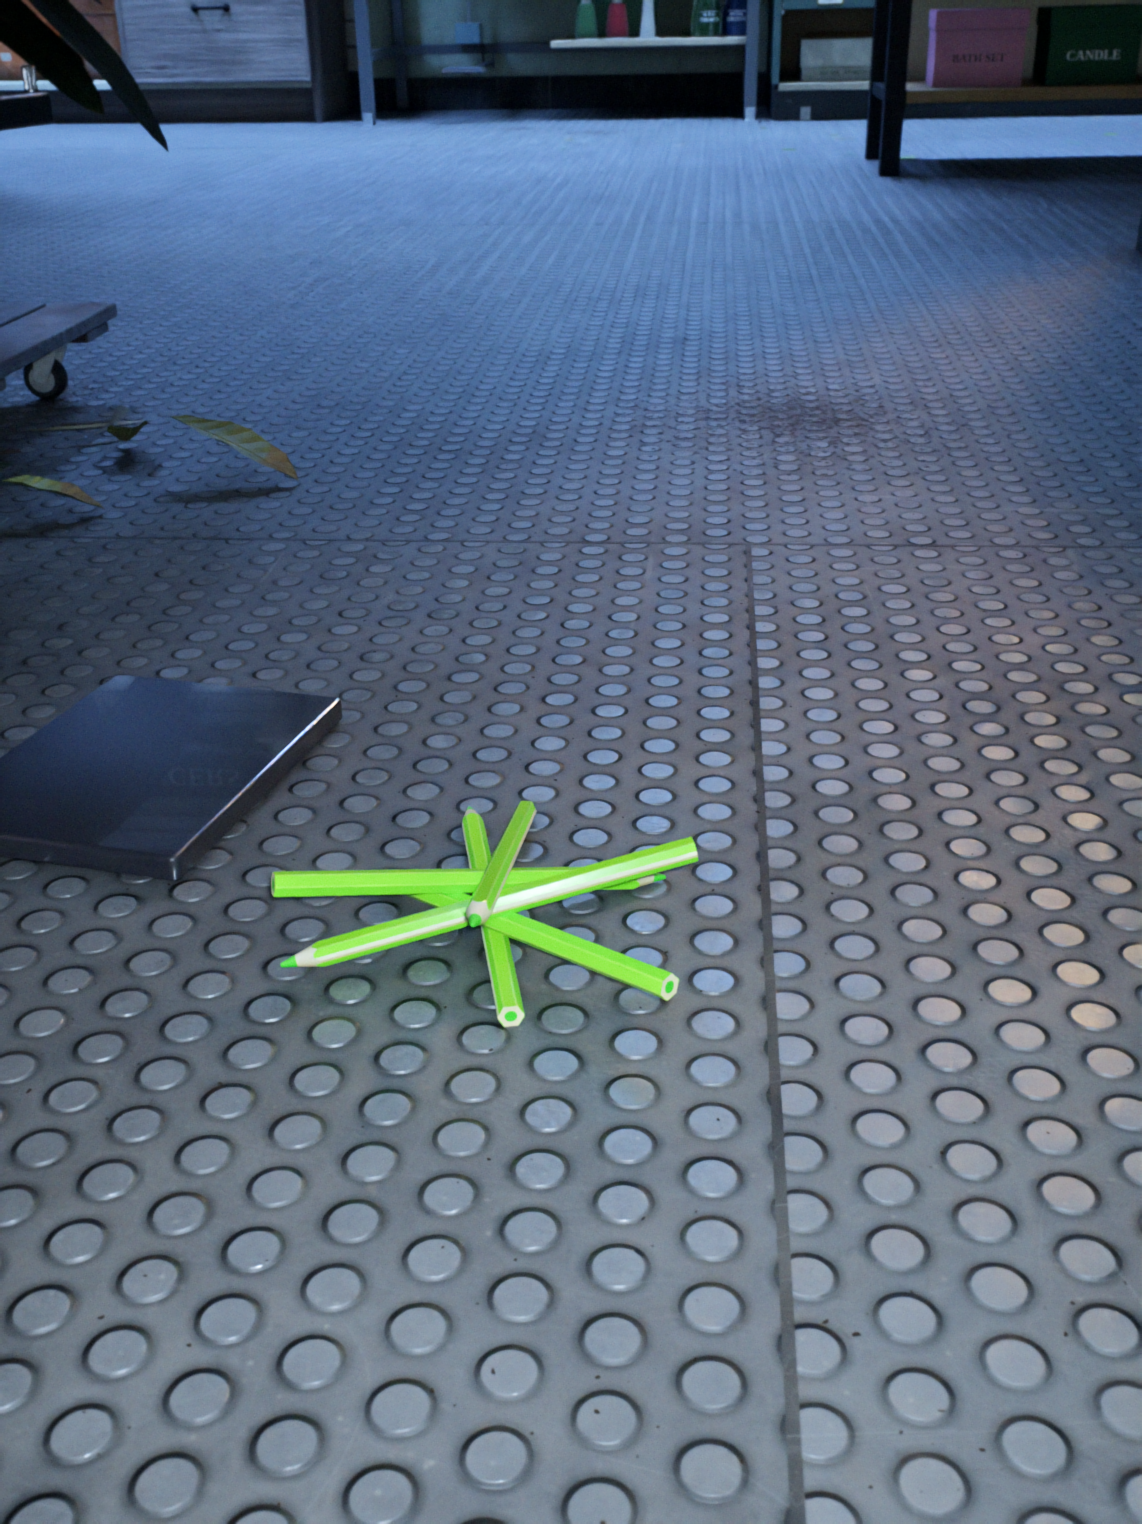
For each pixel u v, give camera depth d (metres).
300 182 3.317
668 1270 0.489
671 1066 0.581
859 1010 0.611
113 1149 0.545
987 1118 0.552
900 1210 0.511
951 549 1.104
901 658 0.928
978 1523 0.409
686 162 3.543
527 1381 0.452
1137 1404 0.442
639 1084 0.572
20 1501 0.420
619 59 5.107
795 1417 0.439
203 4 4.686
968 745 0.821
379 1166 0.535
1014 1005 0.612
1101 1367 0.453
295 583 1.065
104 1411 0.445
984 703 0.868
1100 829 0.737
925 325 1.821
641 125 4.500
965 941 0.653
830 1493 0.417
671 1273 0.488
